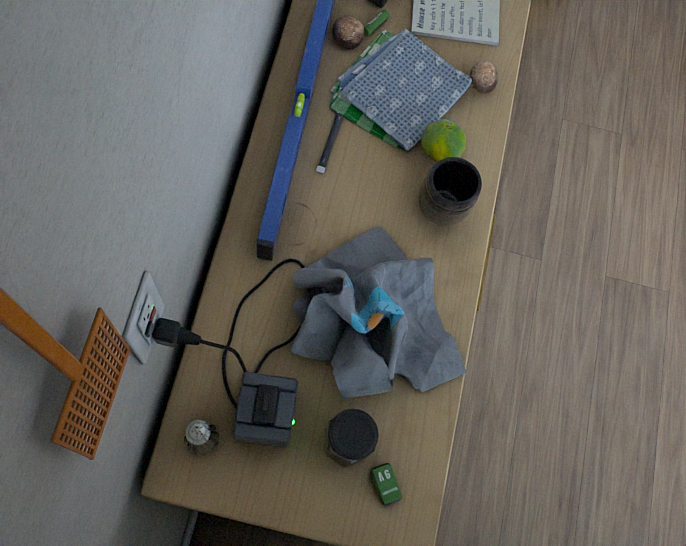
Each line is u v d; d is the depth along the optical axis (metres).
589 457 1.860
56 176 0.457
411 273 0.993
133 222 0.649
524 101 2.177
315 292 1.017
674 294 2.024
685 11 2.338
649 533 1.814
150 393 0.903
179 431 0.950
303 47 1.151
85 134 0.487
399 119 1.109
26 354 0.480
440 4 1.190
